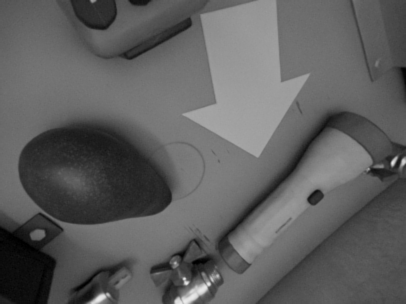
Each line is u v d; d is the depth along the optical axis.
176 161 0.252
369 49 0.287
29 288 0.199
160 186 0.217
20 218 0.221
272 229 0.271
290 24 0.250
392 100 0.326
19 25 0.184
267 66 0.254
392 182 0.375
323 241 0.371
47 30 0.189
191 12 0.114
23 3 0.182
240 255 0.272
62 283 0.251
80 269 0.252
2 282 0.186
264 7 0.236
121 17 0.103
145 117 0.229
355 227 0.364
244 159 0.280
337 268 0.340
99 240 0.250
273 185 0.305
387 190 0.378
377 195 0.380
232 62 0.240
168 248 0.280
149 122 0.232
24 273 0.204
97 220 0.177
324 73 0.281
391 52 0.296
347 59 0.285
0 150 0.202
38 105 0.200
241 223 0.288
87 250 0.249
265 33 0.243
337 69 0.285
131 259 0.268
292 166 0.306
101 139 0.173
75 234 0.240
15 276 0.196
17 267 0.203
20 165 0.162
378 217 0.359
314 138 0.304
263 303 0.356
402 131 0.349
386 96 0.321
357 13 0.268
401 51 0.287
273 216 0.271
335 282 0.331
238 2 0.228
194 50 0.226
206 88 0.240
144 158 0.240
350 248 0.348
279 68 0.259
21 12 0.182
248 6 0.230
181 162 0.255
